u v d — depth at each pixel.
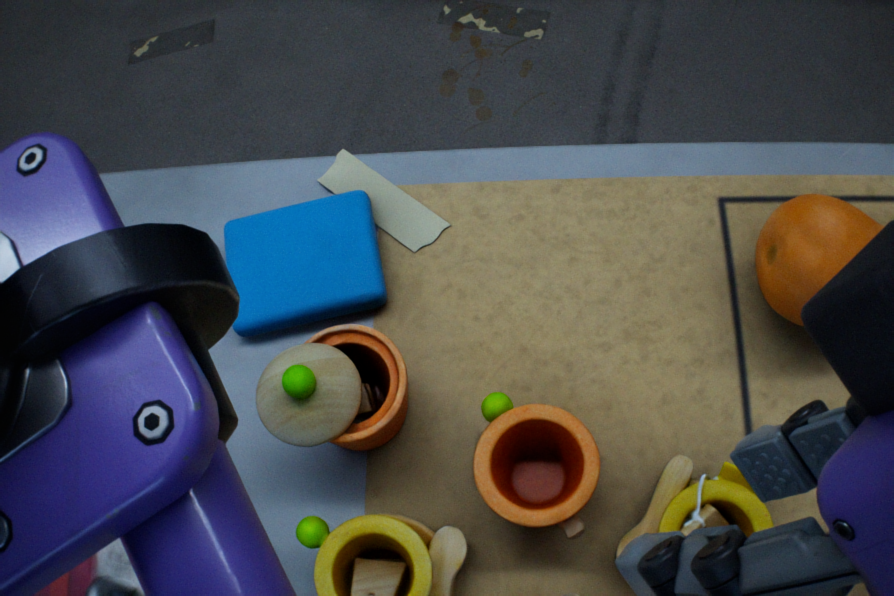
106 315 0.097
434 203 0.477
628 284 0.446
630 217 0.462
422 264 0.462
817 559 0.135
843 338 0.118
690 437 0.410
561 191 0.472
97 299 0.094
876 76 1.547
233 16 1.757
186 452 0.092
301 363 0.383
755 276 0.441
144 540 0.096
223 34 1.738
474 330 0.444
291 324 0.448
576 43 1.634
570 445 0.385
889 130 1.494
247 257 0.457
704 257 0.448
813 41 1.592
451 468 0.416
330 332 0.403
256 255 0.457
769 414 0.410
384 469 0.419
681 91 1.566
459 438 0.422
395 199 0.479
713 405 0.415
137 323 0.098
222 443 0.108
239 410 0.440
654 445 0.411
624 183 0.470
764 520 0.355
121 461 0.091
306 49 1.694
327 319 0.456
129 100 1.694
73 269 0.095
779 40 1.599
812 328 0.123
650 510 0.382
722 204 0.460
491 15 1.683
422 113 1.598
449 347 0.442
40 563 0.088
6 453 0.092
